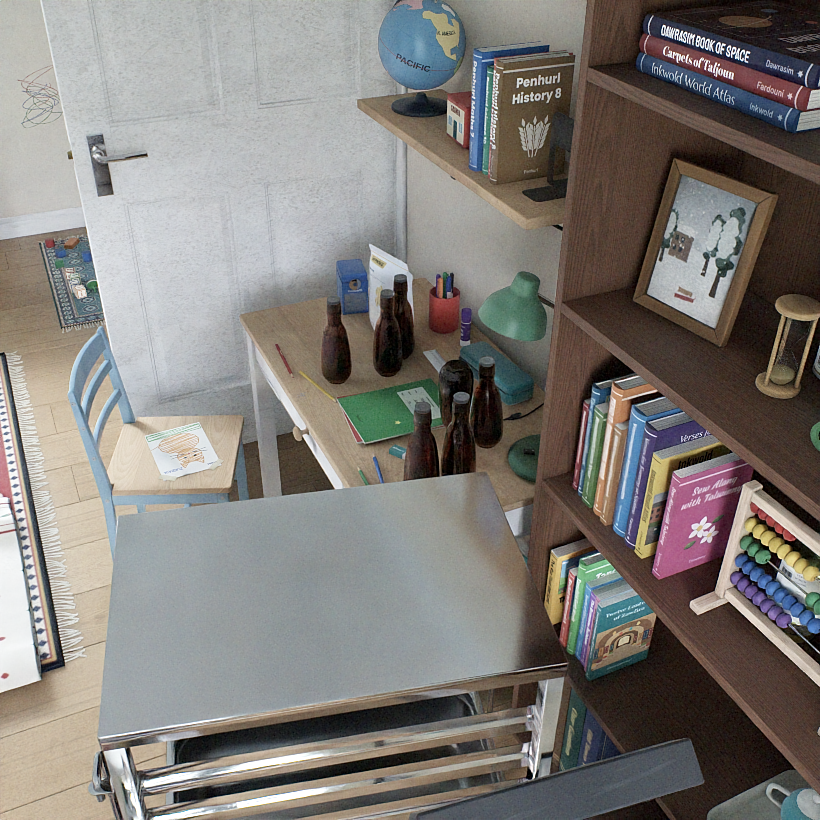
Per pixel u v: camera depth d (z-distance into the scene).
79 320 3.637
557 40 1.817
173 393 2.777
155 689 1.085
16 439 2.986
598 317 1.377
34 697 2.164
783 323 1.155
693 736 1.591
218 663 1.118
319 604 1.198
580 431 1.531
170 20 2.230
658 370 1.256
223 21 2.279
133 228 2.464
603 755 1.767
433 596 1.211
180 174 2.431
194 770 1.136
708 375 1.246
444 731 1.198
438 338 2.323
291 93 2.452
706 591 1.395
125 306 2.557
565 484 1.603
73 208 4.349
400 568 1.254
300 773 1.639
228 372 2.812
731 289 1.273
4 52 3.902
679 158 1.315
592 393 1.465
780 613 1.273
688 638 1.319
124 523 1.325
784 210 1.355
